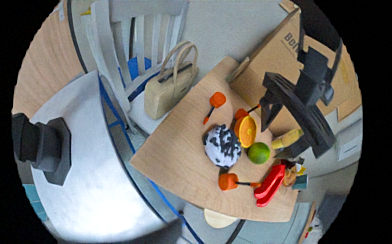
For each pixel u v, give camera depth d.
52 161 0.071
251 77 0.226
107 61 0.187
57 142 0.102
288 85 0.092
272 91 0.115
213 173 0.170
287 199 0.218
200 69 0.602
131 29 0.526
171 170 0.150
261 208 0.168
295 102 0.067
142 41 0.266
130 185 0.174
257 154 0.172
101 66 0.598
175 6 0.212
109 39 0.143
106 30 0.115
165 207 0.664
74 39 0.250
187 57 0.576
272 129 0.284
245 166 0.200
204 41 0.438
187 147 0.174
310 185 0.436
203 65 0.568
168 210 0.659
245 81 0.246
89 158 0.156
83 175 0.132
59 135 0.120
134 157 0.138
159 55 0.661
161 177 0.141
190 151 0.173
